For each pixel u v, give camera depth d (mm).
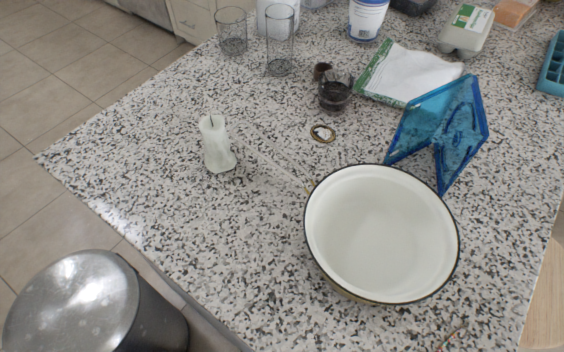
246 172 640
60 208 1641
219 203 600
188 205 598
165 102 752
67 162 653
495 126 711
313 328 480
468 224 577
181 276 524
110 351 757
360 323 484
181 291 1012
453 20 821
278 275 525
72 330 756
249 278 522
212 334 1314
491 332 478
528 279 522
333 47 874
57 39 2465
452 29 804
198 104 748
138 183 625
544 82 757
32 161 1809
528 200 605
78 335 753
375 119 722
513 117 727
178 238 561
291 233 567
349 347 466
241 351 1280
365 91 747
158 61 2319
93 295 800
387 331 478
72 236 1555
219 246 553
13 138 1904
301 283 518
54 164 650
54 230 1572
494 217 585
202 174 637
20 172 1767
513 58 847
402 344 468
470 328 481
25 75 2225
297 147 676
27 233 1564
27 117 2001
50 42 2442
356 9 817
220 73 811
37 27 2551
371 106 746
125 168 645
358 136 694
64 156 662
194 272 527
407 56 766
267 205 598
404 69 749
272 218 583
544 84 760
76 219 1606
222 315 490
